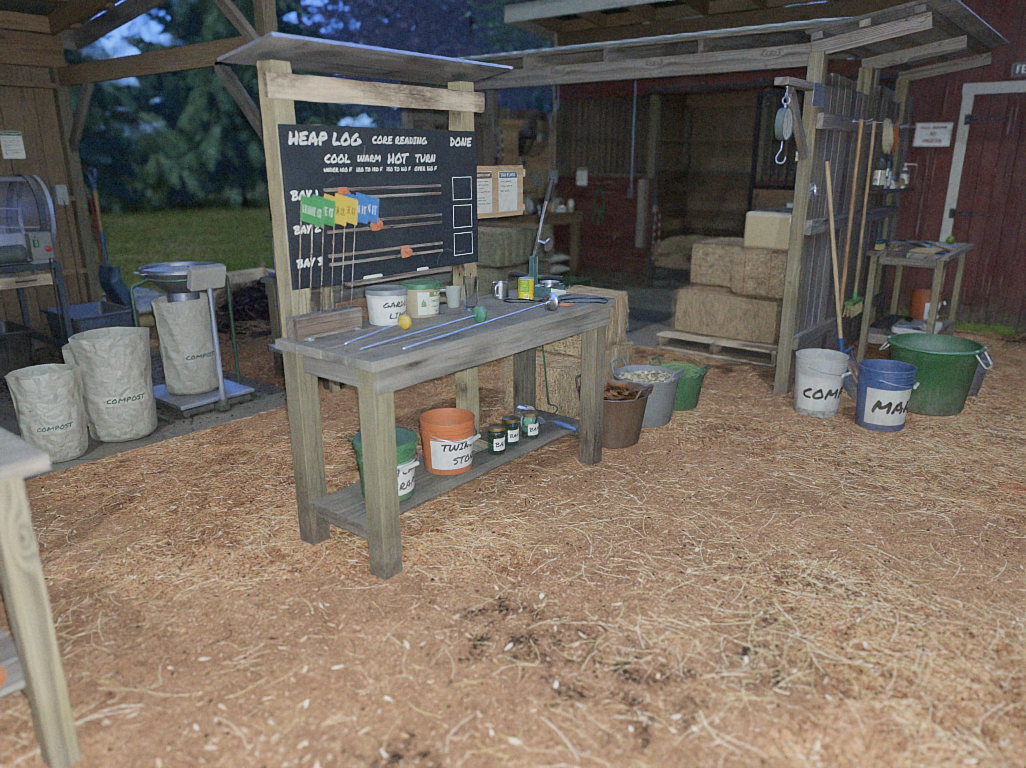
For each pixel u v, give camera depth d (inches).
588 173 365.14
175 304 179.54
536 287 147.21
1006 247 266.37
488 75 141.30
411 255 134.62
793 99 168.02
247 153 905.13
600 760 78.36
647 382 174.40
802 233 187.19
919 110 273.75
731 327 236.68
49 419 151.46
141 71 206.68
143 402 166.92
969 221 271.47
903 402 170.09
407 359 105.23
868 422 173.34
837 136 193.26
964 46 192.78
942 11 170.33
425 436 128.66
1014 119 256.52
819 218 191.60
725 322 237.87
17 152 235.83
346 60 117.82
